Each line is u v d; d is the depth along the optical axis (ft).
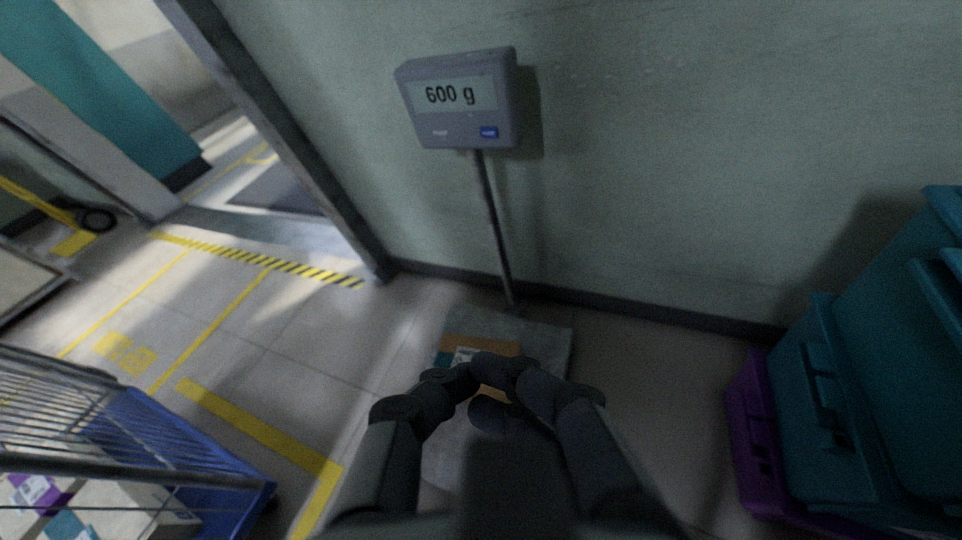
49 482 2.525
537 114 1.979
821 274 2.127
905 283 1.198
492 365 0.465
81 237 7.796
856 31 1.235
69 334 5.287
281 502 2.885
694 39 1.429
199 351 4.374
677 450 2.512
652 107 1.709
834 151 1.565
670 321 3.145
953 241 1.039
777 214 1.917
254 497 2.389
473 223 3.093
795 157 1.646
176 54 11.516
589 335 3.304
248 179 7.991
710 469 2.393
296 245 5.575
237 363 4.084
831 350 1.486
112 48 10.093
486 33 1.724
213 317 4.782
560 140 2.060
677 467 2.443
